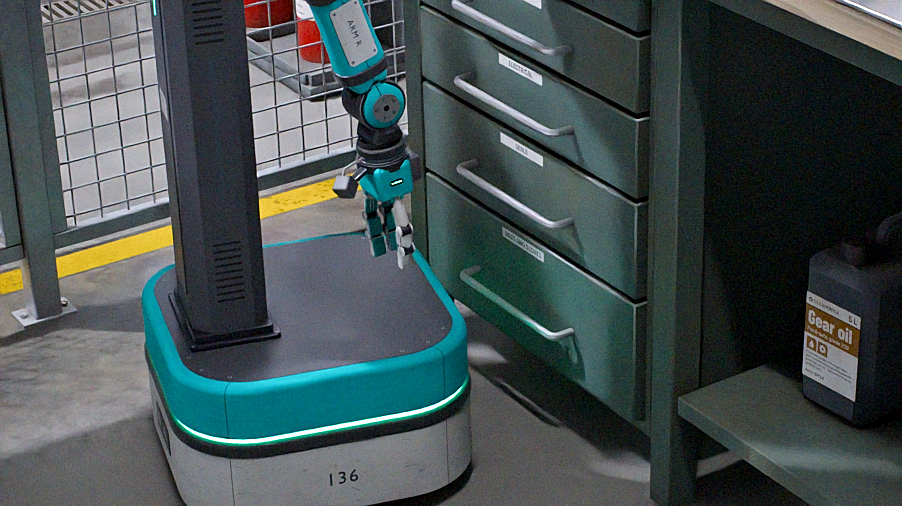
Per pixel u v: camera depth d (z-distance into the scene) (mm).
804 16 2462
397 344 3005
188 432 2980
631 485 3138
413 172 2806
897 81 2417
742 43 2875
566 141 3010
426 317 3074
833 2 2412
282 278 3195
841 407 2880
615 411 3130
